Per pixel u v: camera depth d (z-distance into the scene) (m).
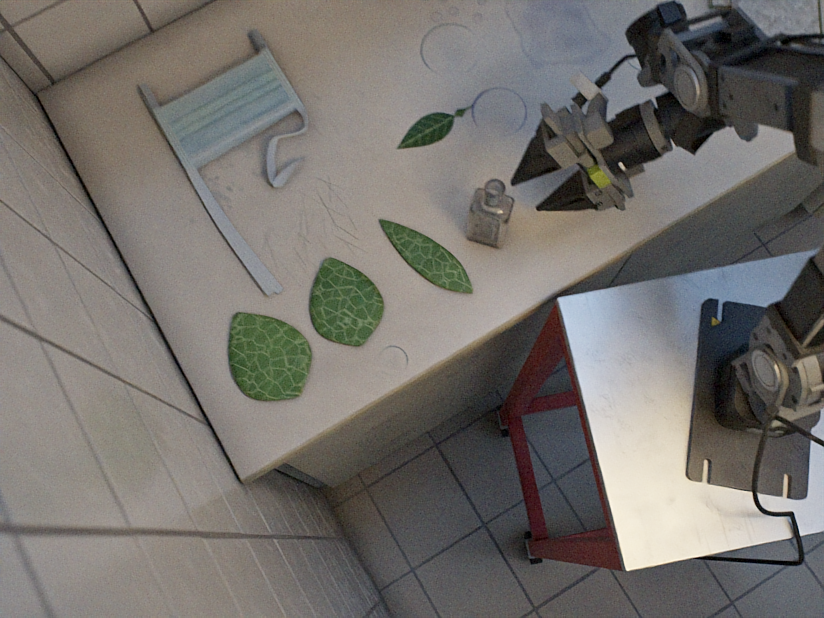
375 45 1.066
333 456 1.328
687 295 0.921
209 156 1.019
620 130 0.816
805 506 0.856
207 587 0.583
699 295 0.921
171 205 1.013
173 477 0.664
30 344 0.513
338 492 1.799
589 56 1.052
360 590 1.460
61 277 0.677
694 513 0.858
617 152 0.820
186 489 0.682
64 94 1.060
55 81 1.068
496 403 1.842
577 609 1.720
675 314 0.916
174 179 1.023
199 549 0.617
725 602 1.715
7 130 0.791
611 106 1.032
